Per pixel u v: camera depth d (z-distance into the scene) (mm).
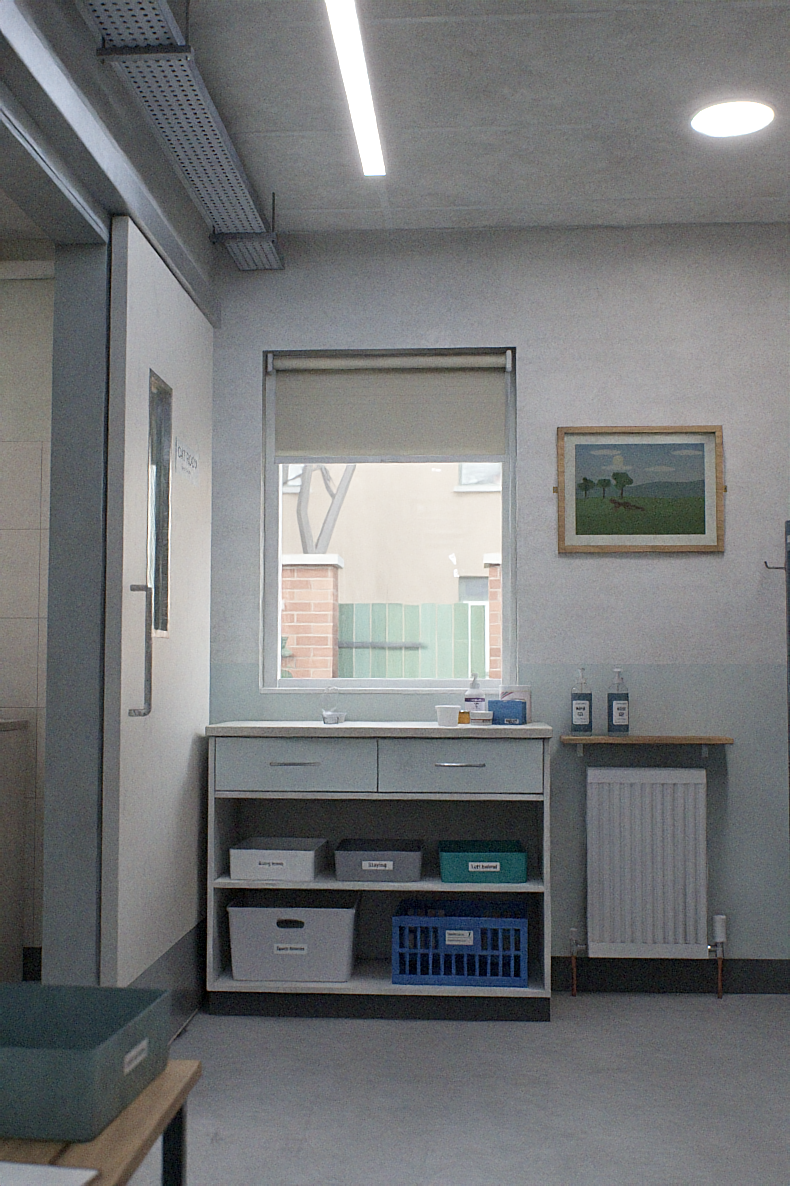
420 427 4363
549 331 4299
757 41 3036
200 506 3918
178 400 3630
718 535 4201
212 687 4301
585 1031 3686
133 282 3153
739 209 4140
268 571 4393
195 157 3409
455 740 3817
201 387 3934
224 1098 3094
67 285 3108
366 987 3797
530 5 2878
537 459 4276
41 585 4361
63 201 2835
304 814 4243
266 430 4424
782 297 4255
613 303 4291
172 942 3544
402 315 4336
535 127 3521
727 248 4277
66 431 3086
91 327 3098
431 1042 3574
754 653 4190
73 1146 1541
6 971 4131
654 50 3084
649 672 4208
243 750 3857
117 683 3040
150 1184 2567
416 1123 2925
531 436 4282
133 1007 1869
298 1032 3671
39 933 4289
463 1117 2966
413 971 3969
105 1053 1591
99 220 3036
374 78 3236
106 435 3095
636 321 4282
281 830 4244
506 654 4323
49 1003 1887
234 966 3871
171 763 3539
